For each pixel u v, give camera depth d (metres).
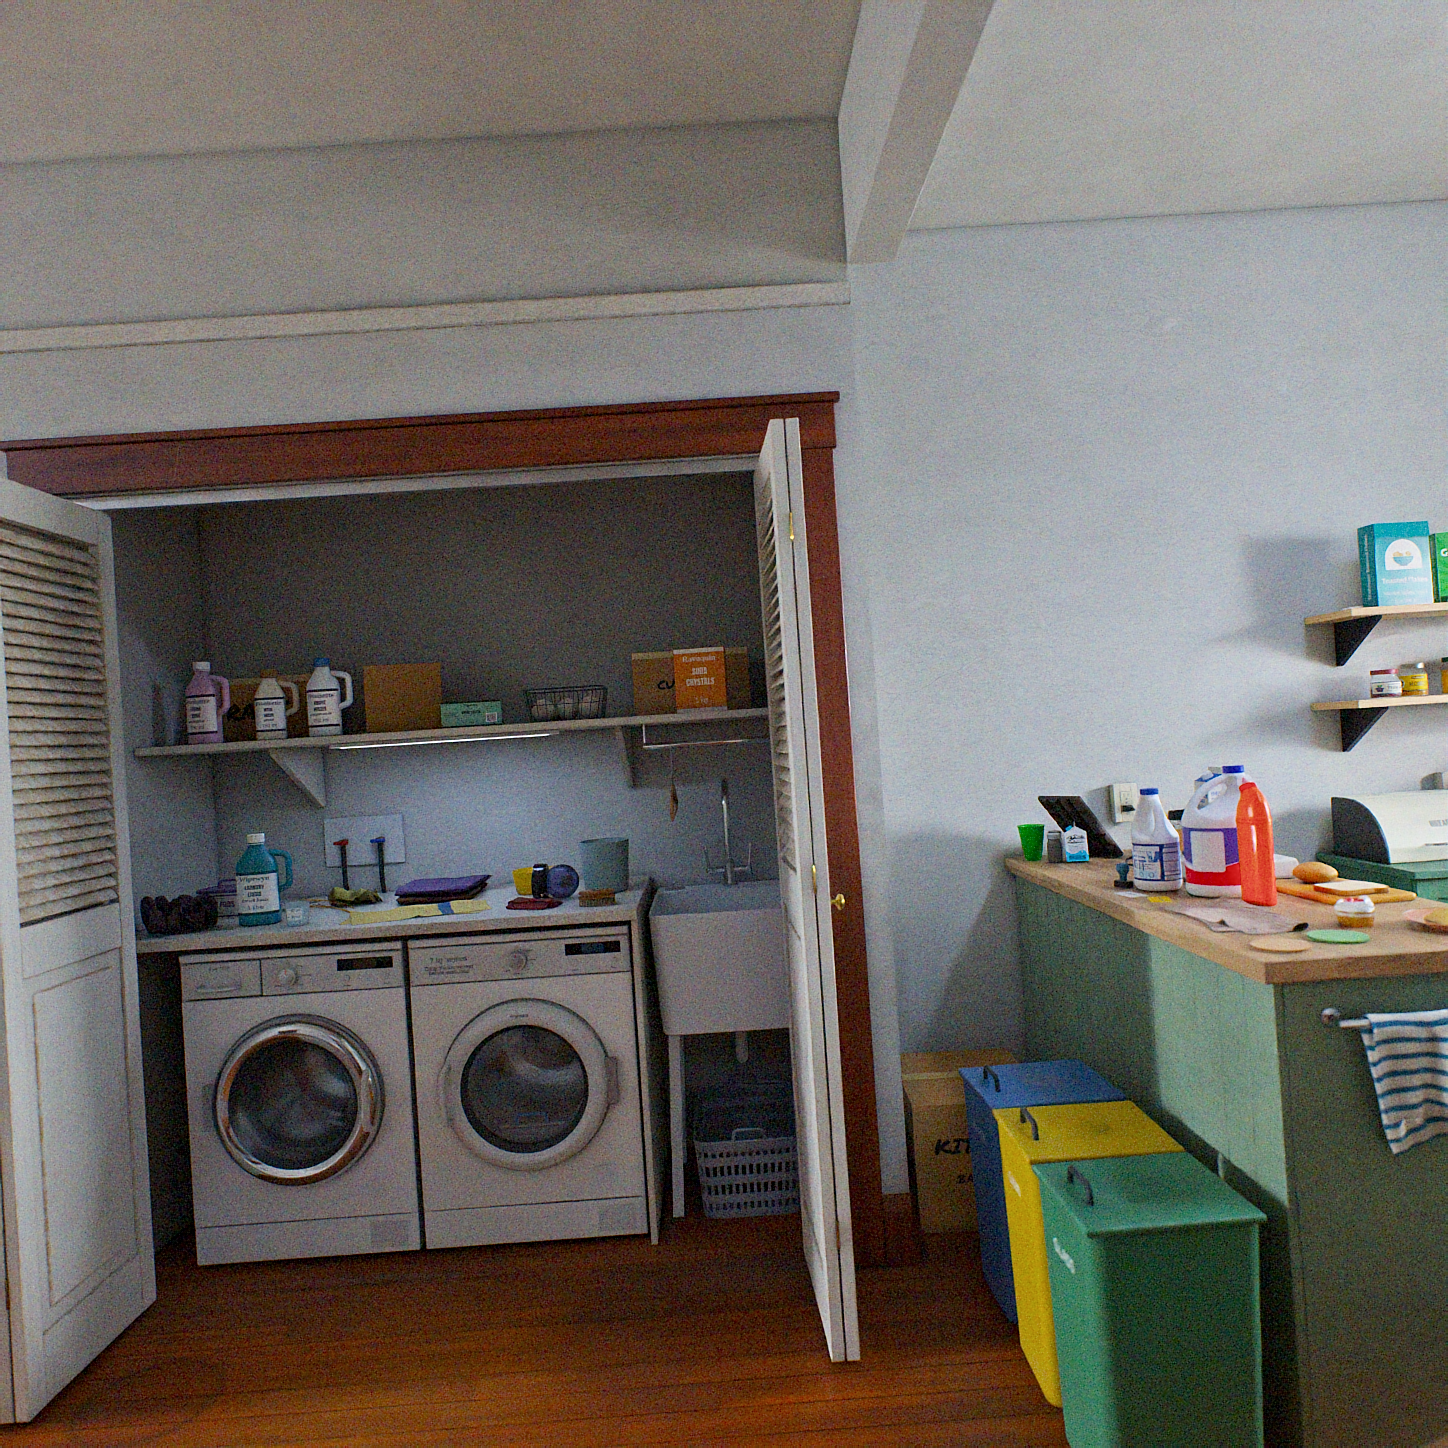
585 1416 1.994
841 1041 2.482
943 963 3.106
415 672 2.949
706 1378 2.088
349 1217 2.681
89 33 2.080
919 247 3.132
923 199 2.952
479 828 3.291
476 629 3.298
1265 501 3.137
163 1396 2.146
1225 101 2.569
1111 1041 2.415
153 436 2.463
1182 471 3.135
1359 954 1.668
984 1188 2.306
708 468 2.529
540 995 2.690
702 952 2.760
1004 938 3.109
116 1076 2.422
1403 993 1.695
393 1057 2.683
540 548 3.304
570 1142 2.640
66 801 2.333
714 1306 2.350
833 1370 2.087
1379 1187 1.691
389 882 3.284
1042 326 3.134
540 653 3.300
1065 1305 1.775
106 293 2.497
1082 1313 1.691
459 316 2.495
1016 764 3.116
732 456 2.514
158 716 2.975
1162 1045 2.133
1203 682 3.128
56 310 2.495
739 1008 2.769
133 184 2.502
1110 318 3.137
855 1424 1.921
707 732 3.305
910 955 3.105
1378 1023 1.636
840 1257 2.095
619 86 2.356
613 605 3.305
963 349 3.130
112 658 2.508
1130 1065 2.310
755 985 2.766
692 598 3.309
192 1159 2.672
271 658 3.288
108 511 2.528
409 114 2.409
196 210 2.503
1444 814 2.872
